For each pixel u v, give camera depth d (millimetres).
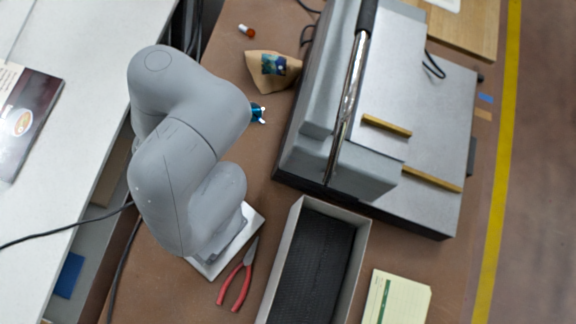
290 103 1035
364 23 615
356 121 799
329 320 867
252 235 956
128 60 1066
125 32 1087
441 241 950
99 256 1651
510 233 1868
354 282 840
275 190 981
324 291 882
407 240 951
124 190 1715
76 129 1019
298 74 1003
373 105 808
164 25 1095
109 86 1047
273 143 1009
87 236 1670
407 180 908
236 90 503
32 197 979
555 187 1926
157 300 922
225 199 676
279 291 883
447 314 908
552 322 1760
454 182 907
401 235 954
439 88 967
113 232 1878
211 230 676
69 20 1099
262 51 1006
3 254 946
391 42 846
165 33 1361
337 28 802
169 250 659
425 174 895
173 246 623
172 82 504
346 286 877
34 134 1005
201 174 500
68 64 1064
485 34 1097
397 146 787
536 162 1959
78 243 1663
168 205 499
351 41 794
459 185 905
